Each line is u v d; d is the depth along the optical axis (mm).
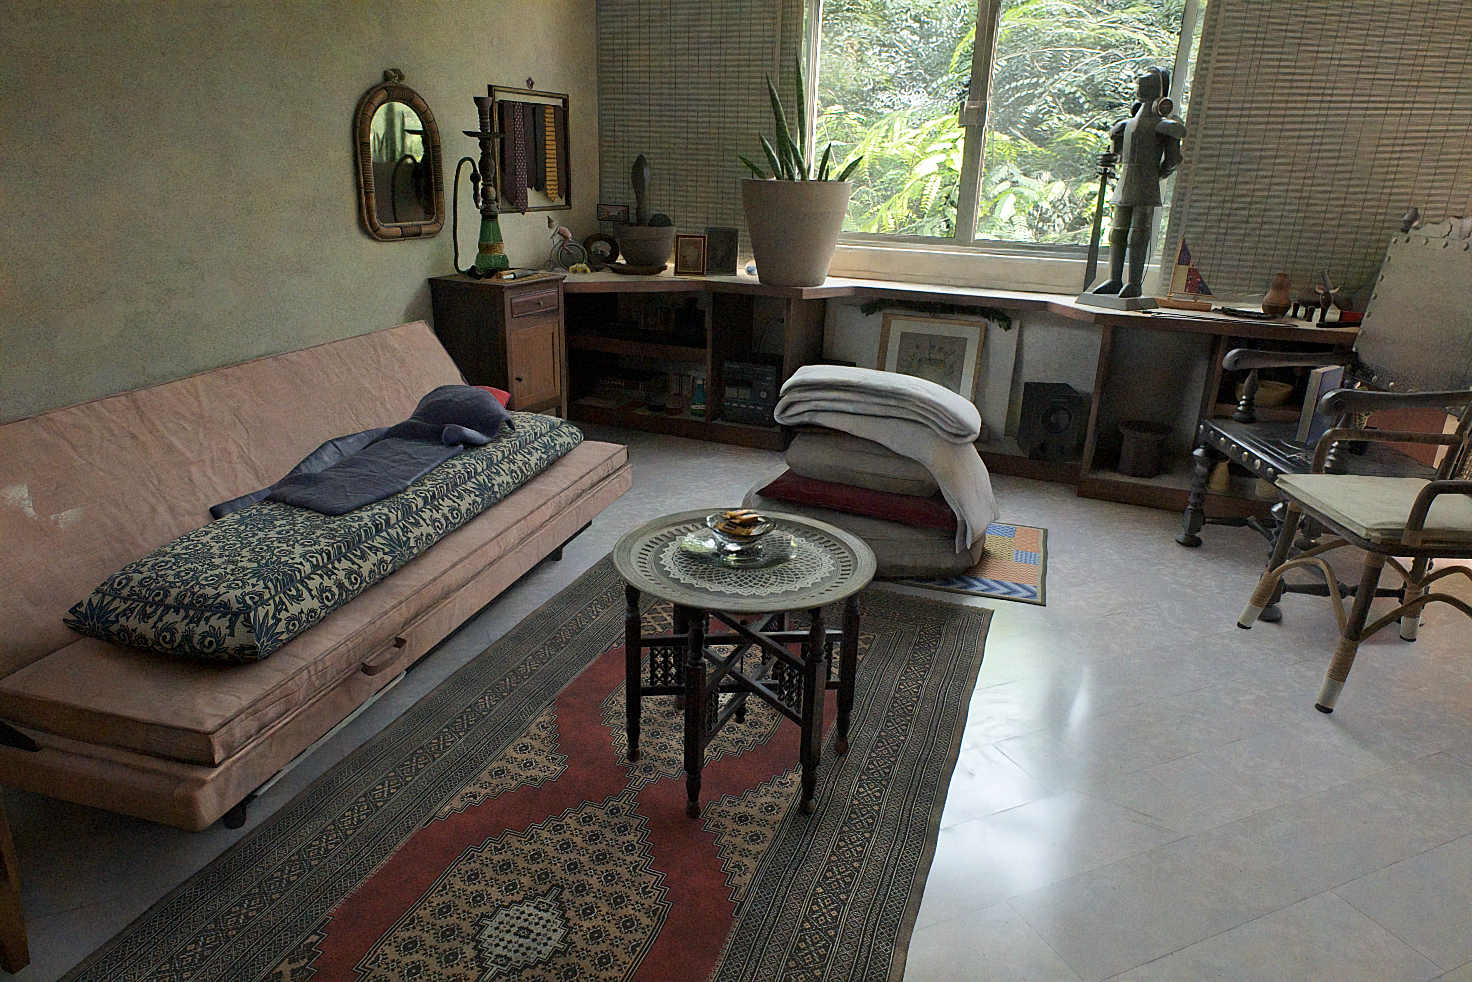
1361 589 2391
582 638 2697
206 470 2315
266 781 1863
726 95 4470
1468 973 1680
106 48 2592
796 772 2139
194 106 2840
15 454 1953
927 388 3172
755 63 4376
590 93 4680
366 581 1998
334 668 1887
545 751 2186
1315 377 3057
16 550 1877
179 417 2308
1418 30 3431
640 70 4601
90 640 1868
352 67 3342
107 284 2687
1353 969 1677
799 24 4285
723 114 4502
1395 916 1800
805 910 1750
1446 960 1705
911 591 3073
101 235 2652
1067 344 4325
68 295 2597
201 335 2971
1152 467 3956
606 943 1664
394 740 2211
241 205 3029
